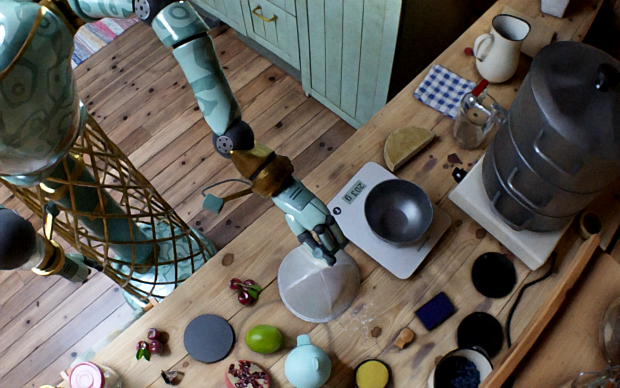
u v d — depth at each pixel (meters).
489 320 0.796
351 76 1.678
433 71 1.096
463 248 0.884
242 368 0.810
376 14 1.318
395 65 1.444
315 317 0.861
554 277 0.813
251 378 0.793
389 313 0.850
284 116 2.085
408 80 1.609
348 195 0.963
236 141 0.591
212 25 2.242
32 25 0.627
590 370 0.317
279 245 0.956
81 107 0.869
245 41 2.322
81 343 1.717
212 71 0.578
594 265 0.362
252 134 0.607
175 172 2.032
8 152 0.673
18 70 0.604
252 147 0.615
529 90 0.618
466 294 0.838
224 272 0.947
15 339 1.760
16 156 0.693
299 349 0.760
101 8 0.637
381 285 0.880
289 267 0.888
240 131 0.593
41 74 0.638
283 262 0.919
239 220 1.874
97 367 0.792
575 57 0.598
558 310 0.352
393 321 0.841
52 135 0.717
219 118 0.587
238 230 1.853
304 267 0.860
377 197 0.923
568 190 0.632
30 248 0.492
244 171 0.598
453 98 1.052
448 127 1.025
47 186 1.053
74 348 1.710
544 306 0.360
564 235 0.850
